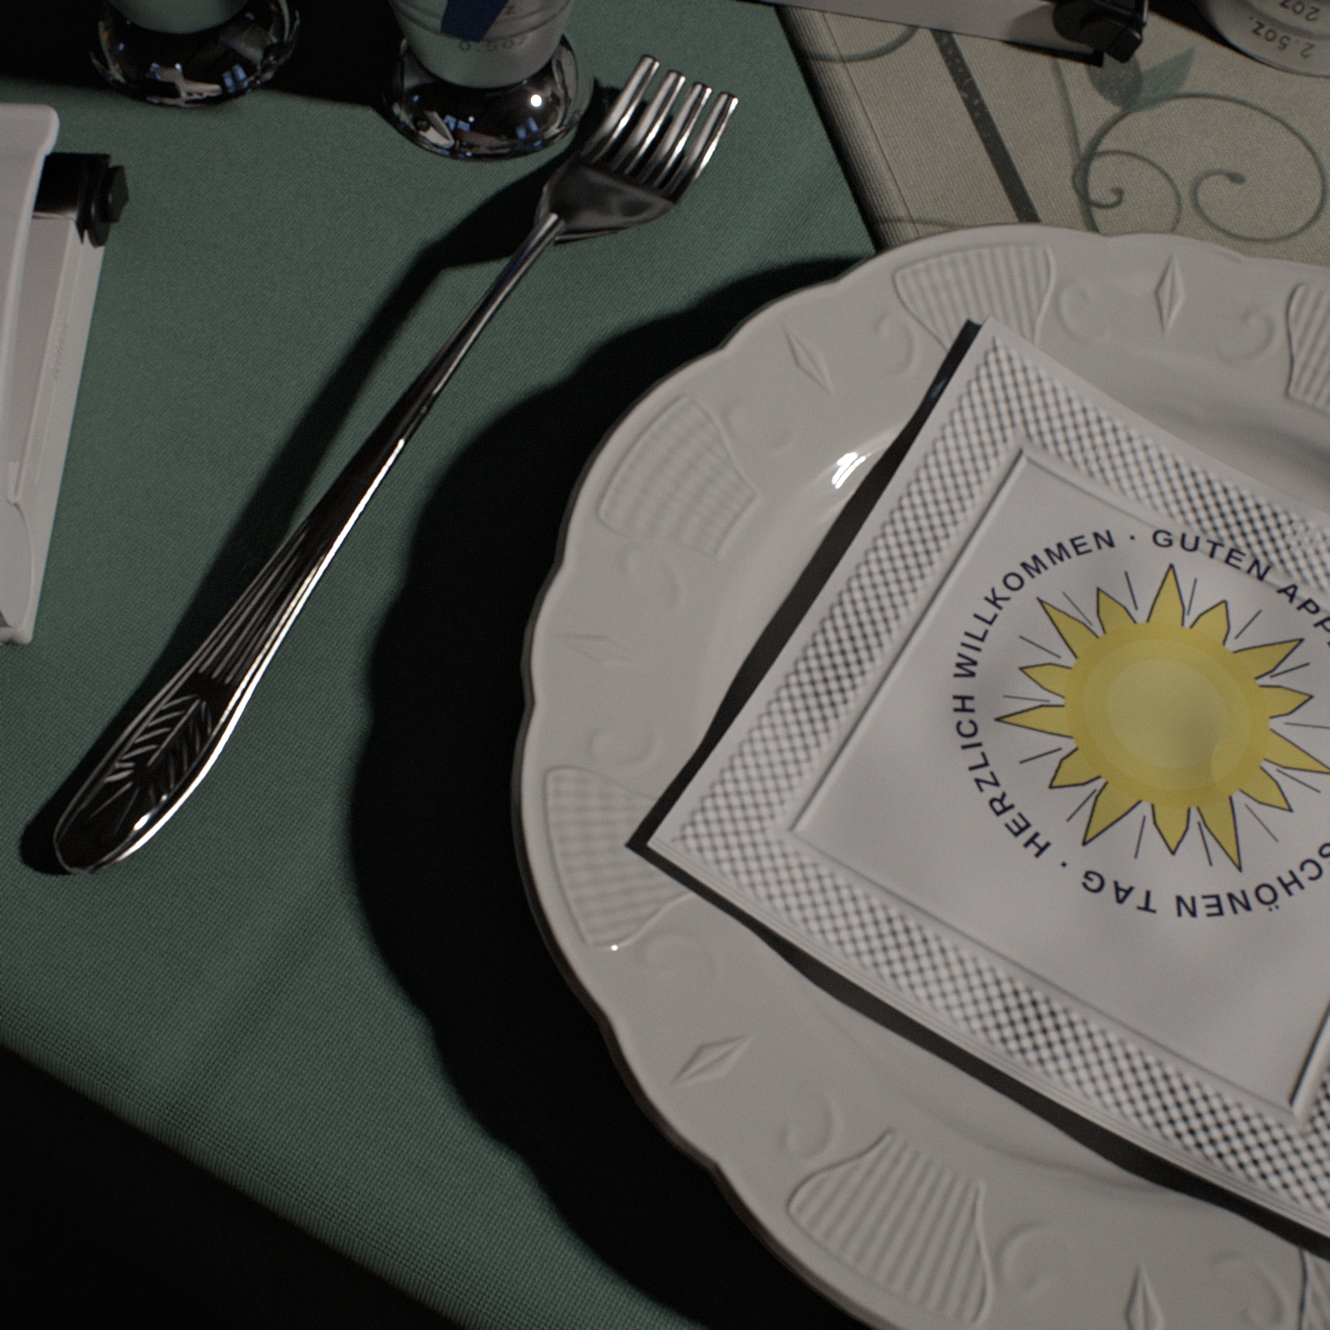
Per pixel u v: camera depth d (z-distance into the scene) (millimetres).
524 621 335
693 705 314
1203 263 355
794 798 309
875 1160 277
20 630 324
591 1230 286
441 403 356
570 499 322
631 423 329
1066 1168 285
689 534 326
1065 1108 288
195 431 351
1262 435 349
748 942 295
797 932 295
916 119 395
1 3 399
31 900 307
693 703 314
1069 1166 285
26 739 320
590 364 362
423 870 312
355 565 339
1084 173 390
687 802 301
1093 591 333
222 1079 294
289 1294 342
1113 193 388
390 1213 286
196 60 383
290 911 308
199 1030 298
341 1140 291
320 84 393
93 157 363
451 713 326
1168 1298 269
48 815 314
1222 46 409
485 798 319
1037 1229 274
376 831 315
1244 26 404
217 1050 297
